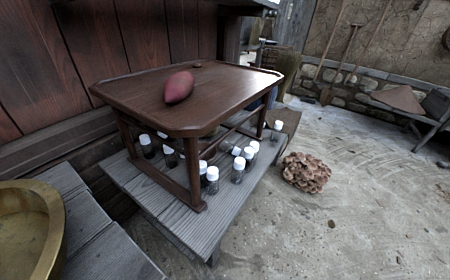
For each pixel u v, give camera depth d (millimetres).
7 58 329
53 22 375
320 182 915
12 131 388
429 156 1414
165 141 358
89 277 253
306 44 2077
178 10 666
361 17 1626
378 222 867
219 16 874
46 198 254
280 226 842
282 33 6432
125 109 290
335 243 775
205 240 366
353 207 947
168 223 392
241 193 476
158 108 300
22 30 332
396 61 1637
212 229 388
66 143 478
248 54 5780
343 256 726
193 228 387
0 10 287
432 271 652
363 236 803
